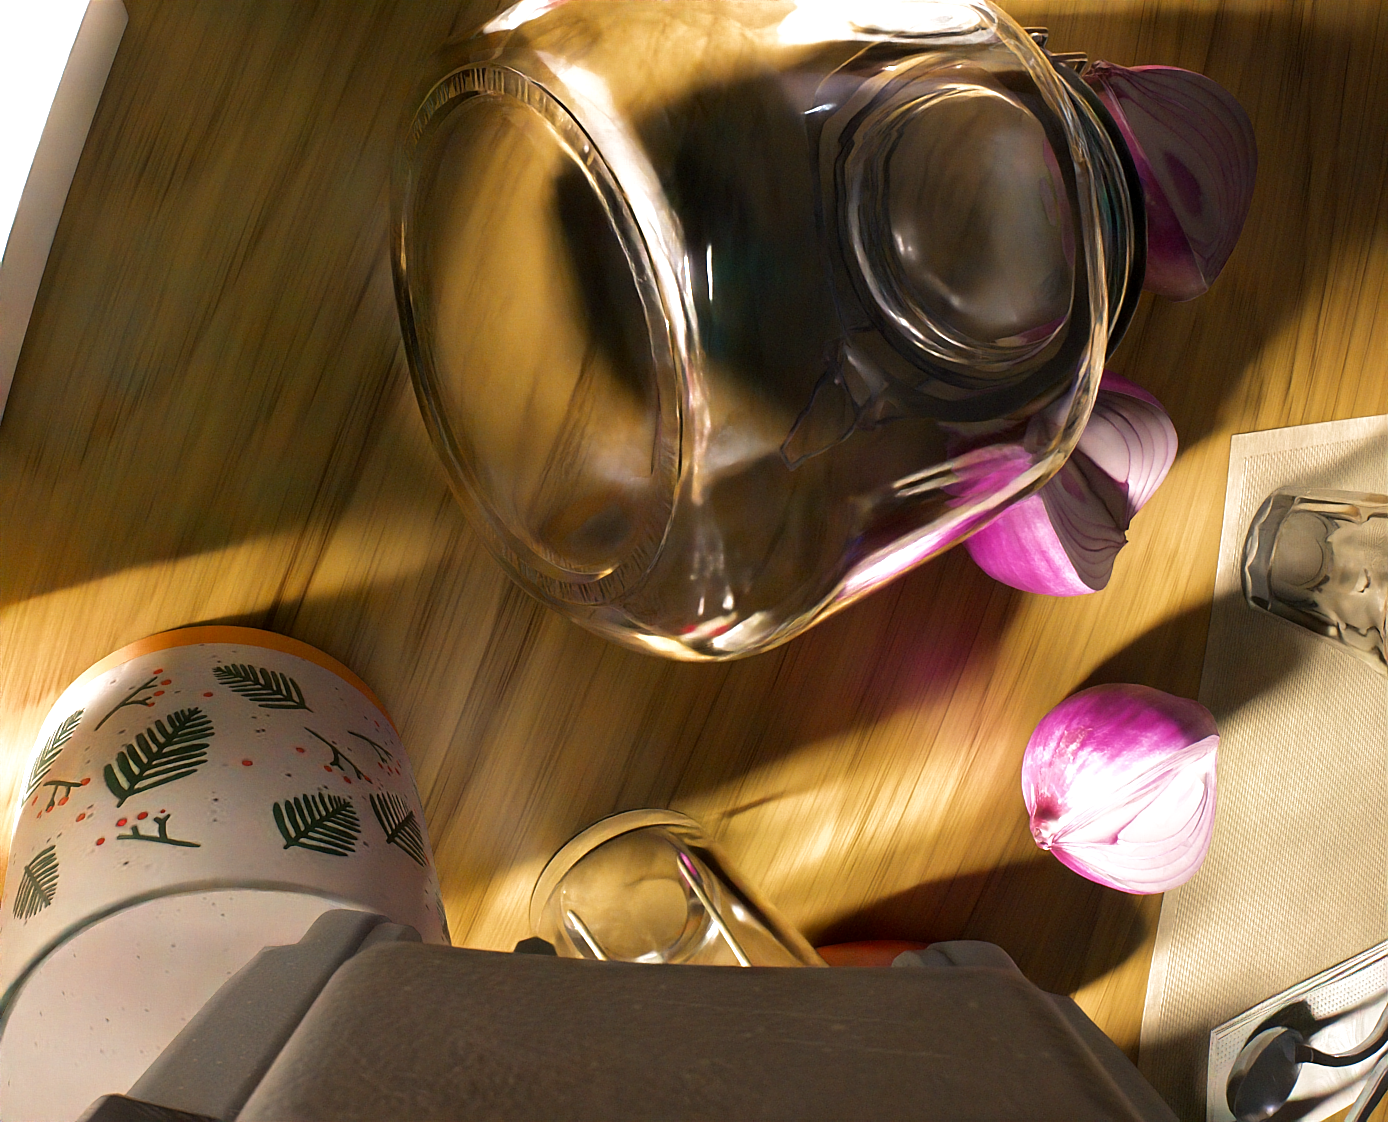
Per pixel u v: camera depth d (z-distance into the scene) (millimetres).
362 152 230
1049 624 300
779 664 267
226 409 223
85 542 214
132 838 142
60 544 212
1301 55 339
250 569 225
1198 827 259
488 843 244
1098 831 259
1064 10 294
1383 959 379
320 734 184
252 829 146
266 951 81
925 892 290
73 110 184
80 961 182
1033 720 301
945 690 287
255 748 170
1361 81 354
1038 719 301
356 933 86
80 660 213
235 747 169
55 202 196
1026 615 296
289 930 219
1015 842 302
